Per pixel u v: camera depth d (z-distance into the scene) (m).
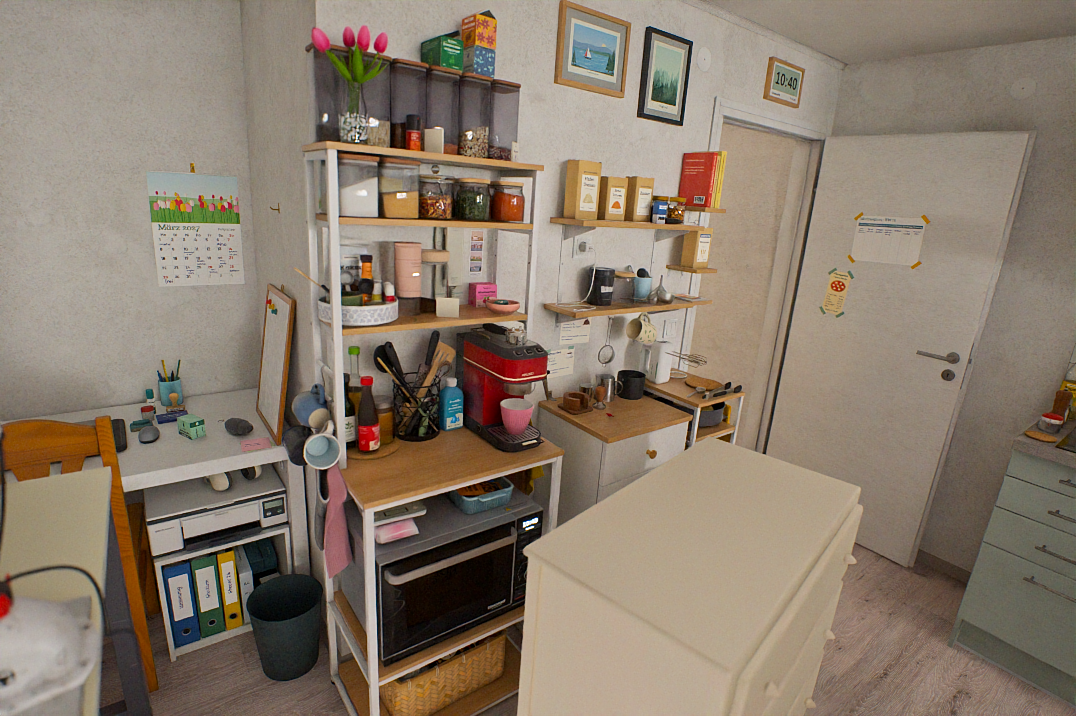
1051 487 1.818
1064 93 2.081
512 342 1.557
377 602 1.403
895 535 2.647
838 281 2.732
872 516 2.726
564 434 1.973
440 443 1.617
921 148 2.377
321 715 1.697
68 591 0.901
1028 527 1.881
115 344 2.047
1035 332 2.244
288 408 2.063
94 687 0.733
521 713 1.238
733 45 2.213
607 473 1.840
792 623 1.047
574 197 1.815
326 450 1.456
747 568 1.117
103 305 1.994
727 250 3.293
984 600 2.009
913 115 2.506
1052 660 1.858
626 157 2.030
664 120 2.066
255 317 2.318
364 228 1.530
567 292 2.030
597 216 1.948
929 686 1.944
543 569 1.114
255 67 1.897
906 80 2.510
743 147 3.130
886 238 2.533
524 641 1.187
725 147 3.222
